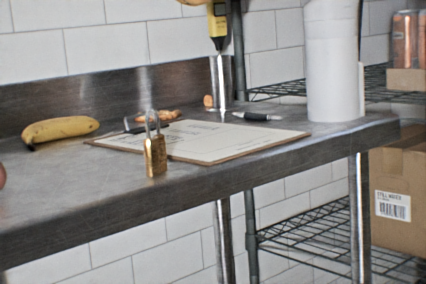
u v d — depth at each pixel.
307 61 1.112
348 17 1.071
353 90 1.100
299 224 1.783
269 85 1.598
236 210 1.616
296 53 1.700
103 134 1.159
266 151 0.925
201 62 1.460
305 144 0.970
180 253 1.511
